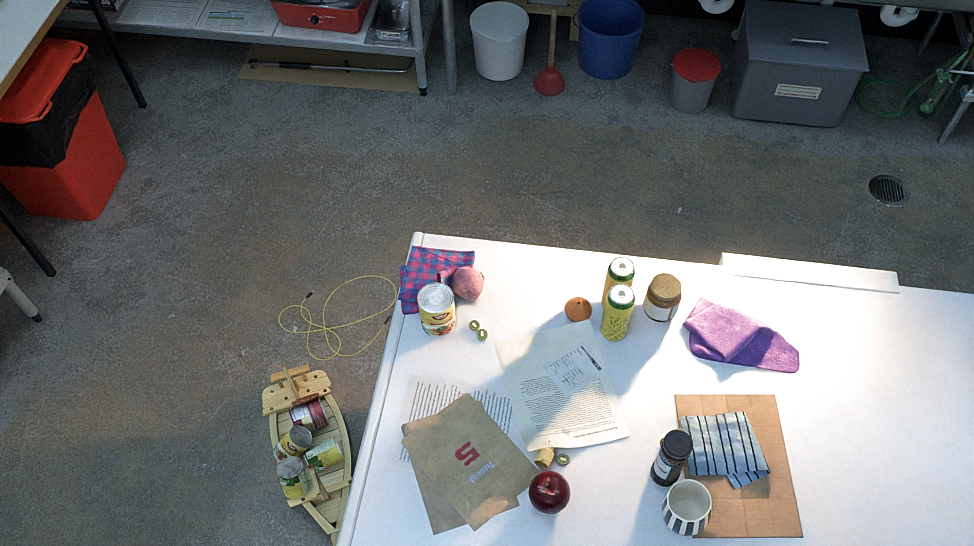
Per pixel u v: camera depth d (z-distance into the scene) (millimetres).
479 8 3405
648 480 1584
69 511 2428
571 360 1734
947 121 3225
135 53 3607
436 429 1642
